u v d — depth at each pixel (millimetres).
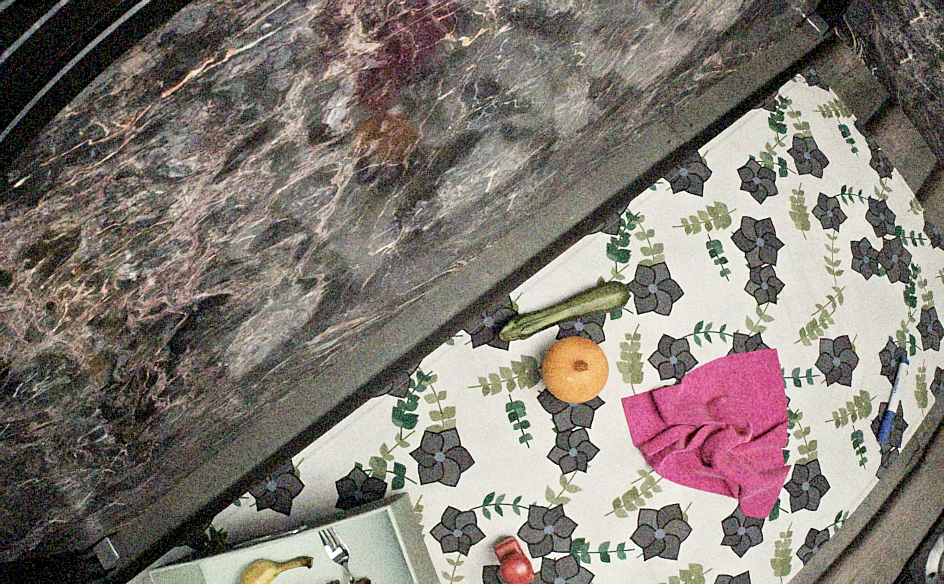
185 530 730
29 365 297
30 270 242
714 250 806
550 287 796
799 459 744
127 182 255
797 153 840
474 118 456
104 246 278
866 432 749
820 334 780
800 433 751
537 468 747
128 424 477
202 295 398
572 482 743
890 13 723
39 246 235
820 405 759
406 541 614
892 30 750
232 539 727
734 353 776
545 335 783
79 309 301
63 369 333
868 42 834
